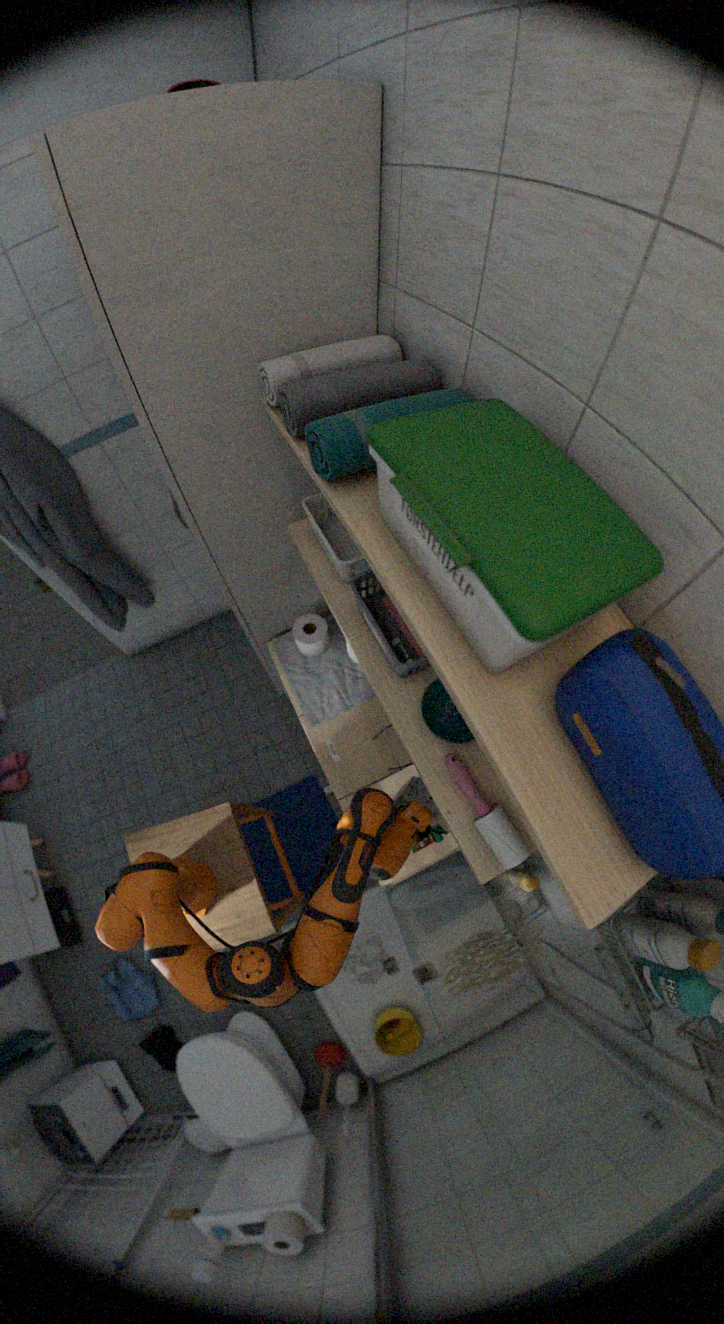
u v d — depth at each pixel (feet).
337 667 4.258
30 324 2.030
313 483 2.842
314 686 4.167
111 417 3.196
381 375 1.583
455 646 1.283
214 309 1.476
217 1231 1.118
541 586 0.897
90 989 4.143
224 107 0.638
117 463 3.661
